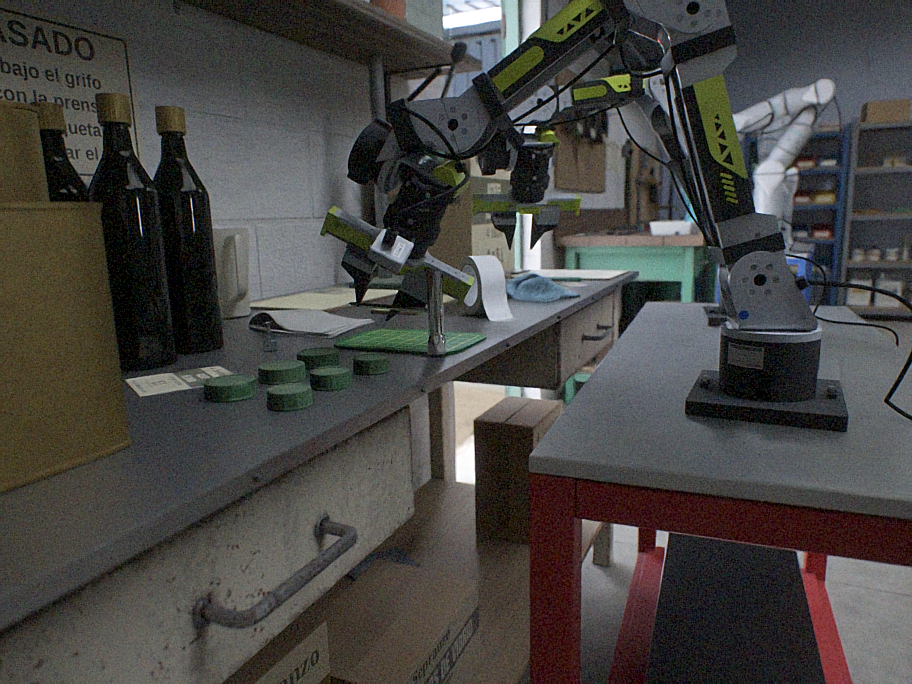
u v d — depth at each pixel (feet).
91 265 1.467
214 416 1.817
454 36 22.823
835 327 3.607
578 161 11.765
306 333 2.998
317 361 2.343
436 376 2.234
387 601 3.639
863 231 19.099
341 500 2.023
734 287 2.095
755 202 10.106
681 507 1.707
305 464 1.851
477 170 5.238
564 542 1.845
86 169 3.331
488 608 4.487
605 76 13.546
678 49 2.005
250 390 1.991
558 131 10.547
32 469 1.381
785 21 18.943
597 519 1.801
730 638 3.446
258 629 1.708
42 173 1.778
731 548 4.356
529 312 3.549
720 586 3.922
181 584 1.464
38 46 3.077
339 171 5.334
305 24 4.332
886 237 18.887
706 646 3.389
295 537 1.827
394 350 2.606
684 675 3.183
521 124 3.278
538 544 1.876
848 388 2.408
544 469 1.824
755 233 2.066
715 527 1.684
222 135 4.172
